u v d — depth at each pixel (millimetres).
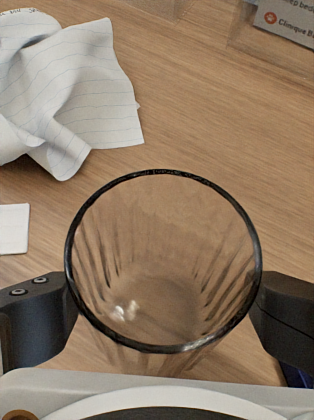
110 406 51
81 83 258
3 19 256
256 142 285
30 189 264
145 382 62
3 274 238
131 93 288
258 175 273
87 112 273
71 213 257
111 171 272
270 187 269
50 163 269
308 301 120
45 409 60
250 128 291
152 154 279
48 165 245
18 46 250
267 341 134
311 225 258
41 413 60
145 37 329
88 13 339
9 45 248
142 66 315
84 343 222
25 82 265
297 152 282
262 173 274
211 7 347
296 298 123
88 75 260
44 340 130
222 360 220
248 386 63
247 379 216
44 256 243
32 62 250
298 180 272
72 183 267
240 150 282
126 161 276
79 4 344
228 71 315
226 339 225
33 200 260
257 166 276
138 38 328
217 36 331
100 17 338
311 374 123
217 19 340
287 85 310
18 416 64
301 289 130
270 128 291
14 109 268
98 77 266
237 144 284
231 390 62
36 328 127
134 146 281
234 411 50
